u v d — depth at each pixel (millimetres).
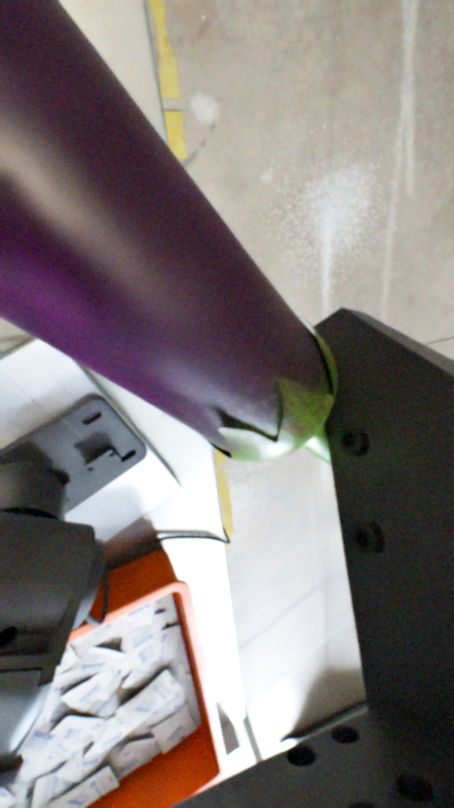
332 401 74
